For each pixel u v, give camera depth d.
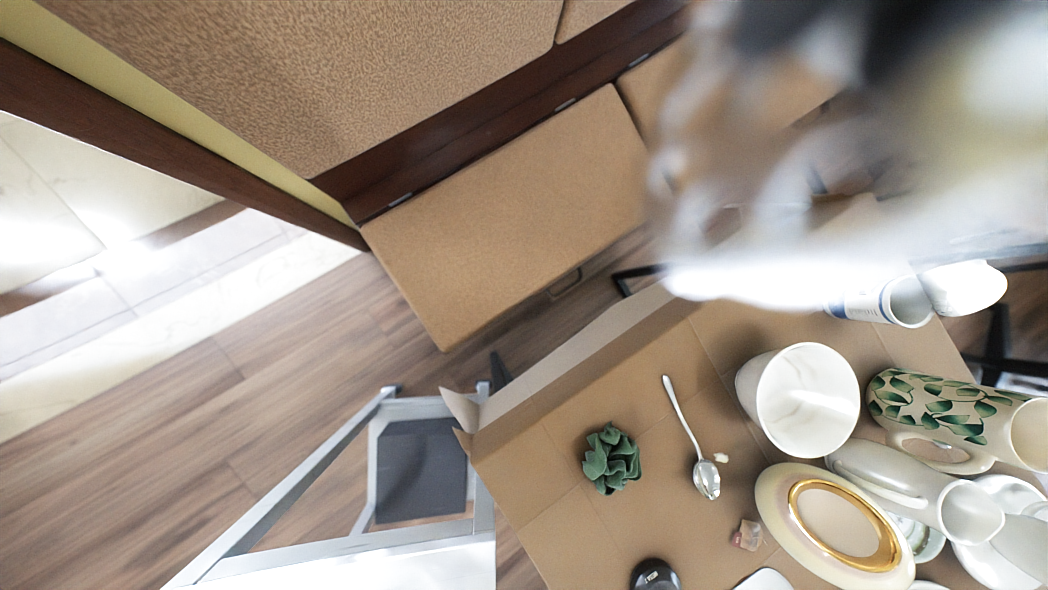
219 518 0.958
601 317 0.551
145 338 0.926
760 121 0.734
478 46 0.412
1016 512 0.445
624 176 0.679
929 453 0.439
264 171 0.490
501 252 0.633
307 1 0.265
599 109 0.668
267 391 0.975
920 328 0.438
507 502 0.344
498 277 0.632
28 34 0.265
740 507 0.394
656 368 0.375
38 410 0.894
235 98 0.300
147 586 0.934
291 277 0.984
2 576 0.890
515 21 0.413
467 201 0.621
